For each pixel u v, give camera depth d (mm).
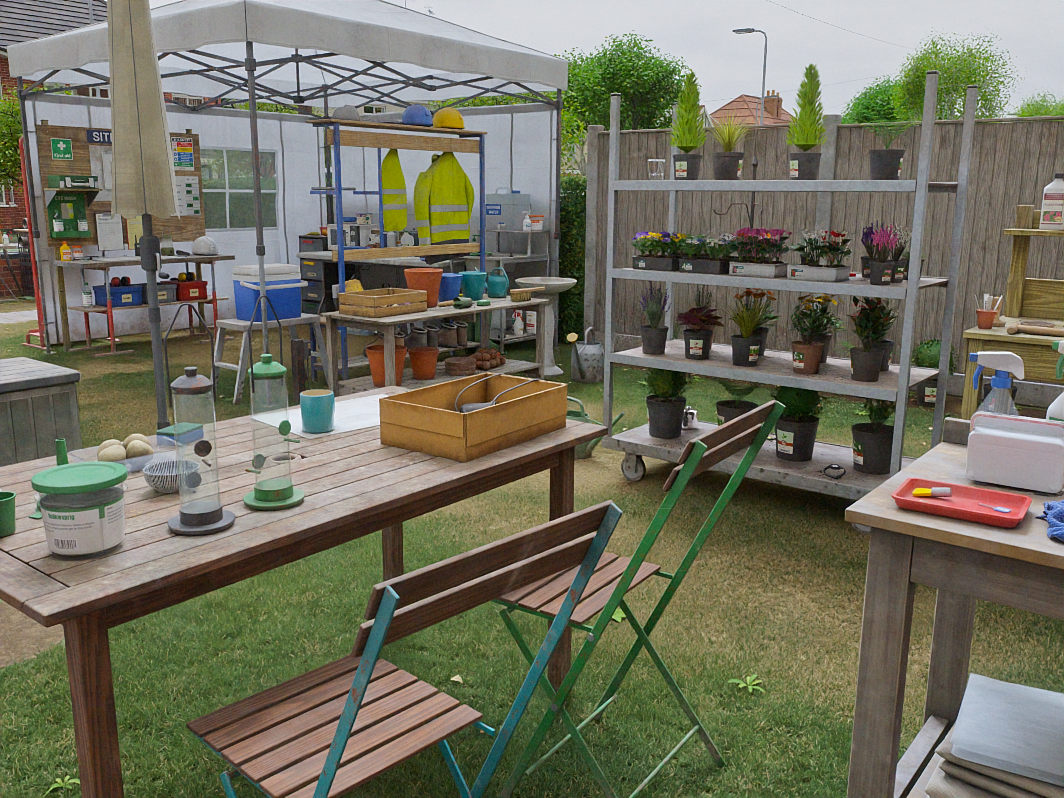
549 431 2299
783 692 2484
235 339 8326
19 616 2905
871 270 3525
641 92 35380
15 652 2679
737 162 3811
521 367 6049
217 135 8521
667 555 3435
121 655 2665
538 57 7256
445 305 5523
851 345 6342
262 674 2554
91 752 1440
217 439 2217
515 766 2154
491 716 2346
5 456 3749
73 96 7484
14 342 8060
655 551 3461
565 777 2127
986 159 5885
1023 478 1637
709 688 2497
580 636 2803
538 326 6155
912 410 5740
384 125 6246
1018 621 2905
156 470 1864
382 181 6431
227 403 5794
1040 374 3141
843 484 3622
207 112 8409
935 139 6050
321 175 9481
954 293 3756
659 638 2790
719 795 2056
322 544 1765
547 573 1292
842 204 6493
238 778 2107
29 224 7495
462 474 1955
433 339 6950
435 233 6886
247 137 8777
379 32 5995
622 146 7521
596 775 1897
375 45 5981
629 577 1757
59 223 7356
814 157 3783
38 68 6746
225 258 8120
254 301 5831
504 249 8294
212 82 8424
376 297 5163
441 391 2338
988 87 34233
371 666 1060
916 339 6331
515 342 8232
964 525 1474
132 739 2262
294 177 9249
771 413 1952
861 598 3087
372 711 1538
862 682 1610
